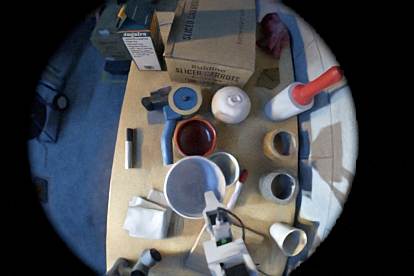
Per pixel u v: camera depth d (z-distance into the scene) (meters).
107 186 1.301
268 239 0.421
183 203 0.322
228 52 0.371
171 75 0.452
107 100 1.418
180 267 0.407
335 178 0.324
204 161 0.311
